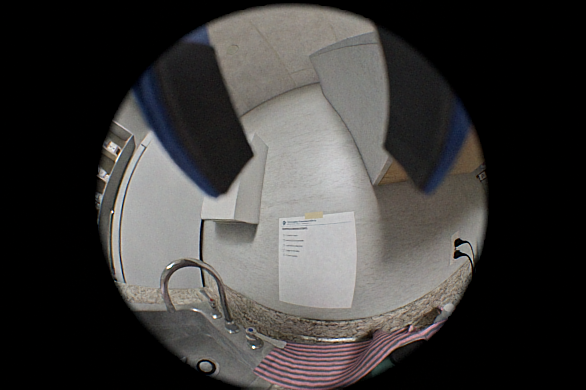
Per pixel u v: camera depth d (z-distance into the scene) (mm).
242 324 155
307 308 192
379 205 215
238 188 280
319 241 253
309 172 330
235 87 596
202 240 498
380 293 131
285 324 166
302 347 75
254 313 211
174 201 344
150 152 151
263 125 591
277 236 305
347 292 174
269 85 665
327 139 344
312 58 176
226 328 101
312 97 517
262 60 344
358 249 207
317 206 286
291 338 119
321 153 335
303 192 316
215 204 317
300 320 163
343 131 327
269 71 492
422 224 132
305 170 338
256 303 236
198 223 482
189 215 432
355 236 220
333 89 243
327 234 251
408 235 151
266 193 374
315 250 249
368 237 206
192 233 428
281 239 296
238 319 176
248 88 655
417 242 128
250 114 868
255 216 333
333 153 316
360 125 194
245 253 332
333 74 153
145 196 154
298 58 350
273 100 784
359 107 150
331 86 241
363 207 233
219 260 380
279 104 659
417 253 116
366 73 50
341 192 270
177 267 93
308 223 280
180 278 239
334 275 207
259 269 291
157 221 220
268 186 381
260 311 209
